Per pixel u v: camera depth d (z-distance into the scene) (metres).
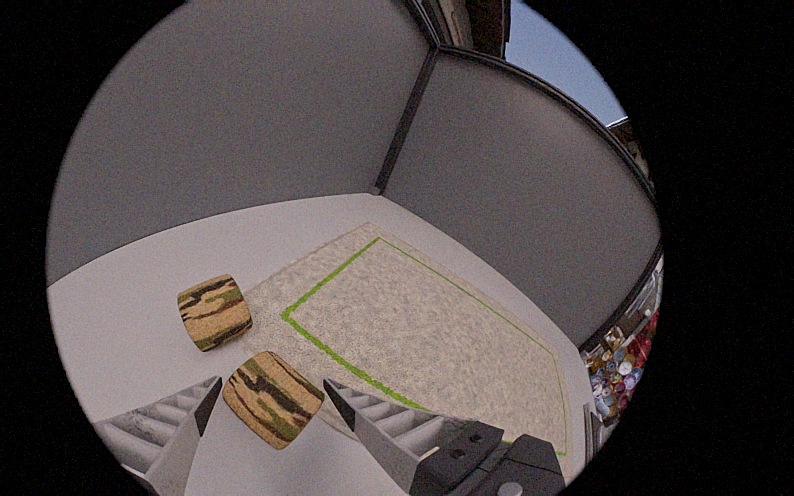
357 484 0.065
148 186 0.127
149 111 0.072
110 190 0.076
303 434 0.090
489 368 0.175
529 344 0.235
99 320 0.053
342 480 0.067
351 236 0.320
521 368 0.183
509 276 0.453
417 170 0.532
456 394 0.140
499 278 0.438
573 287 0.302
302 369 0.129
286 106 0.222
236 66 0.117
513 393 0.145
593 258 0.234
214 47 0.074
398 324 0.198
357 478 0.070
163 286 0.126
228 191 0.246
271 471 0.060
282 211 0.323
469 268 0.404
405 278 0.273
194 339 0.083
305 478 0.063
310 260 0.236
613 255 0.171
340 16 0.124
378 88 0.320
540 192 0.318
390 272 0.273
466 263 0.421
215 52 0.081
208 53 0.075
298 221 0.312
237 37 0.081
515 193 0.371
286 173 0.320
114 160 0.064
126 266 0.110
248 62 0.124
